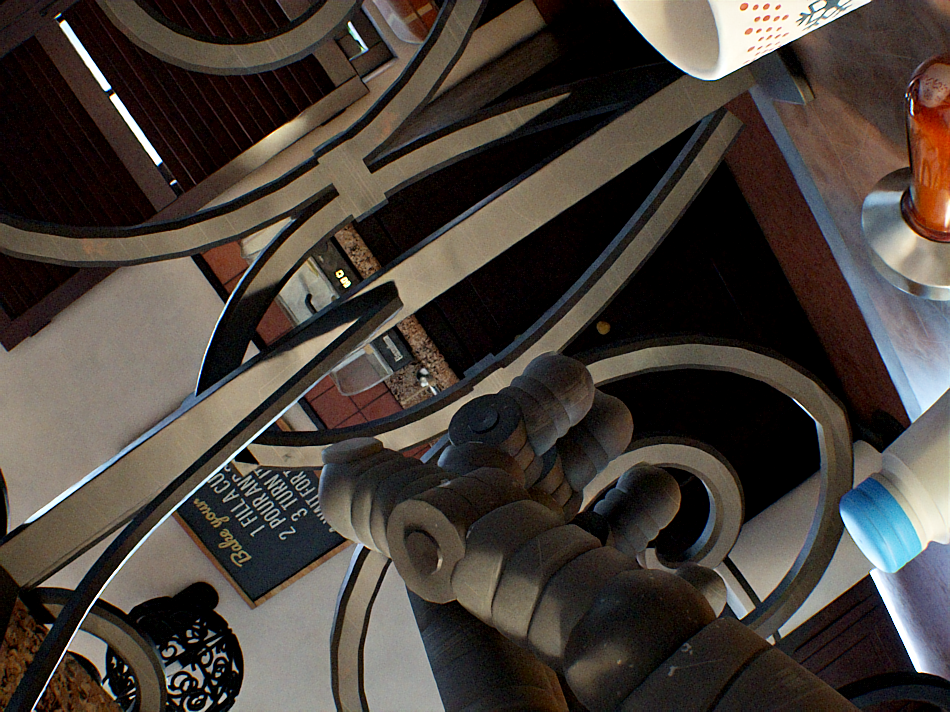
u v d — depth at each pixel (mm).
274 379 524
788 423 2944
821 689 116
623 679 121
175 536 3273
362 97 3026
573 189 527
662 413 2861
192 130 2922
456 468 170
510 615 132
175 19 2833
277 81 2948
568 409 179
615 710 121
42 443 3111
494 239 526
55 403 3087
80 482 526
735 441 2925
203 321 3112
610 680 122
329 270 2682
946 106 323
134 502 527
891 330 586
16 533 519
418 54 533
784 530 2720
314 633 3455
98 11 2779
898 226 382
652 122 525
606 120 527
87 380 3089
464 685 142
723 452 2927
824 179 545
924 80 329
